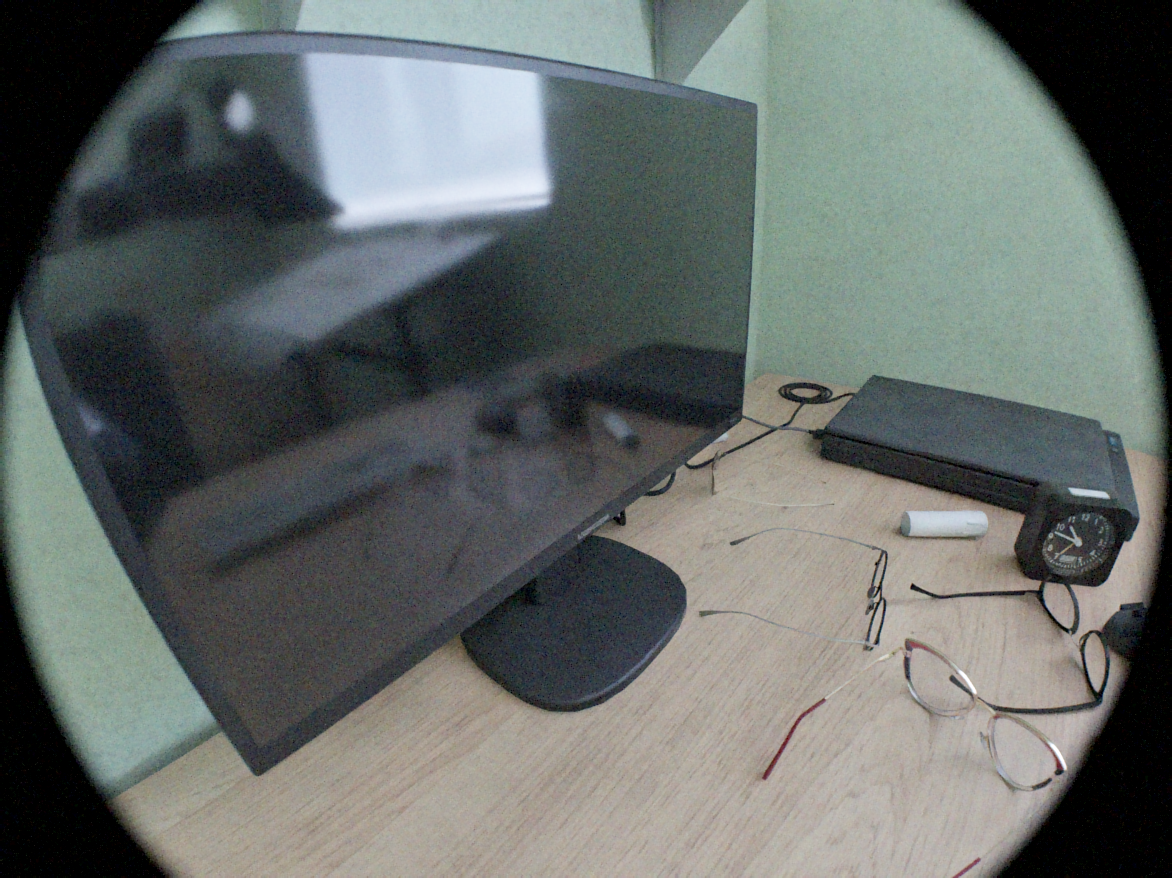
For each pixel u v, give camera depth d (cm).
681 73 60.6
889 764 31.8
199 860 27.7
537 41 47.6
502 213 26.8
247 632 21.8
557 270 30.9
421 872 28.2
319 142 19.1
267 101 17.2
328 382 22.2
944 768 30.8
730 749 34.3
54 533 28.7
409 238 23.3
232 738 22.3
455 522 29.8
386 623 27.8
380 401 24.3
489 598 33.7
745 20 74.1
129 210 15.0
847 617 44.1
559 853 29.0
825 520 57.3
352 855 29.0
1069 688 33.9
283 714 24.1
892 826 28.1
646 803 31.5
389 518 26.3
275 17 30.3
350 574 25.3
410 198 22.8
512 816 31.3
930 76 67.5
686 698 38.4
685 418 47.9
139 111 14.1
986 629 40.8
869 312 88.1
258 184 17.9
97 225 14.3
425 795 32.7
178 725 37.7
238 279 18.4
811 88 79.6
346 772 34.3
